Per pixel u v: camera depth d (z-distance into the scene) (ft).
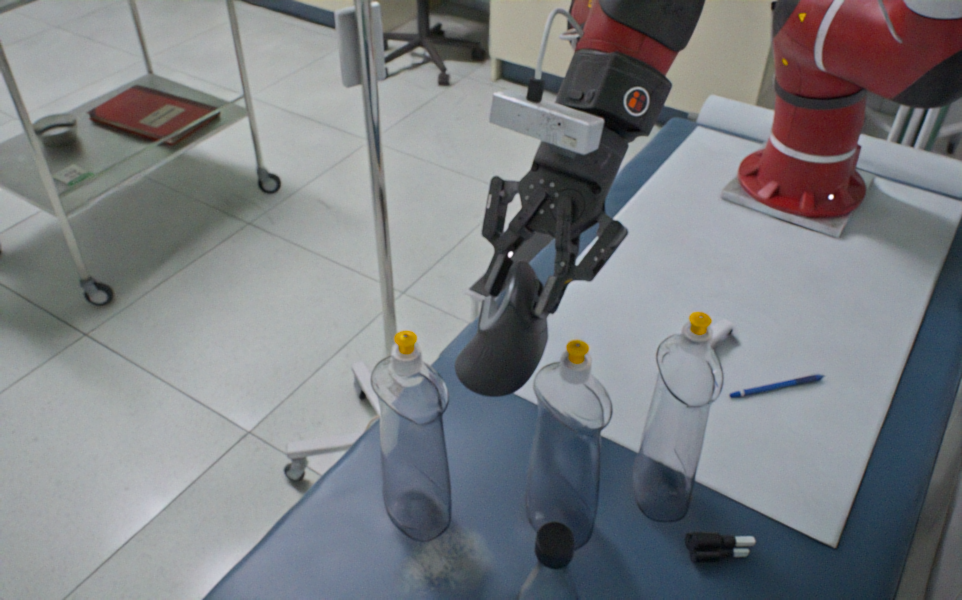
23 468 6.182
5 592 5.428
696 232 4.511
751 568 2.997
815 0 3.780
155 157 7.615
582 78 2.367
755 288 4.156
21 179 7.339
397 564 3.010
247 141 9.762
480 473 3.308
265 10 12.715
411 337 2.569
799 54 3.972
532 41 10.150
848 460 3.350
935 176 4.981
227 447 6.324
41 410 6.611
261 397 6.709
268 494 5.999
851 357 3.789
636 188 4.859
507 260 2.511
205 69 11.193
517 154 9.531
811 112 4.299
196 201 8.823
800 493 3.229
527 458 3.361
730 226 4.551
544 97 10.573
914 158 5.055
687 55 9.133
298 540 3.085
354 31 4.061
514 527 3.121
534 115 2.159
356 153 9.554
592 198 2.402
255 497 5.980
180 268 7.965
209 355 7.073
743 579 2.963
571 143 2.125
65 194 6.872
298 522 3.147
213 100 8.444
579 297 4.107
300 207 8.735
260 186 8.829
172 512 5.887
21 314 7.473
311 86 10.816
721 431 3.462
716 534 2.980
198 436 6.405
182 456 6.260
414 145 9.687
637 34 2.327
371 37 4.037
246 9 12.743
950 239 4.459
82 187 7.241
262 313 7.476
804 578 2.971
